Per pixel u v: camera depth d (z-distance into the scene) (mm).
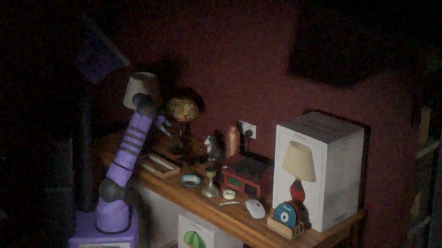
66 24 3681
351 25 494
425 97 5809
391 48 479
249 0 3110
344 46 501
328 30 506
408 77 2525
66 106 3788
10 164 3580
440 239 3866
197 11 3407
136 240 2596
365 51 492
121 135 3577
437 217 4128
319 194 2545
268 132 3144
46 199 2512
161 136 3567
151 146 3399
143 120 2647
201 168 3157
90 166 2731
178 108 3235
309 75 523
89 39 2551
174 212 3413
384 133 2645
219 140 3426
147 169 3129
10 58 3458
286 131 2641
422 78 2553
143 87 3404
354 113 2743
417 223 3015
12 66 3475
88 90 3885
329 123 2697
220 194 2881
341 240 2899
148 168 3120
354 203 2704
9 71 3468
